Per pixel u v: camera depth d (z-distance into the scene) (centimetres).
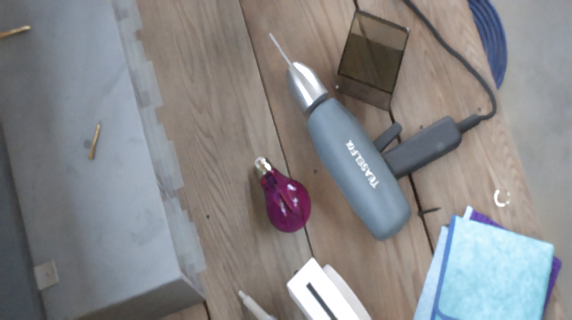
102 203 108.4
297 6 136.5
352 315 117.1
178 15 137.0
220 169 133.0
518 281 126.1
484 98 133.2
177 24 136.8
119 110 110.1
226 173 132.9
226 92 134.8
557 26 227.6
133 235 107.6
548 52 226.6
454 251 127.8
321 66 134.9
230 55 135.7
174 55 136.0
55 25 112.1
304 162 132.7
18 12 112.6
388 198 125.1
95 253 107.4
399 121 133.2
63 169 109.2
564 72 225.7
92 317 109.2
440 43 134.4
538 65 226.2
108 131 109.7
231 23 136.5
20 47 111.9
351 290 129.6
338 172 126.9
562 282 217.4
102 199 108.4
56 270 107.3
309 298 117.7
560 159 222.2
